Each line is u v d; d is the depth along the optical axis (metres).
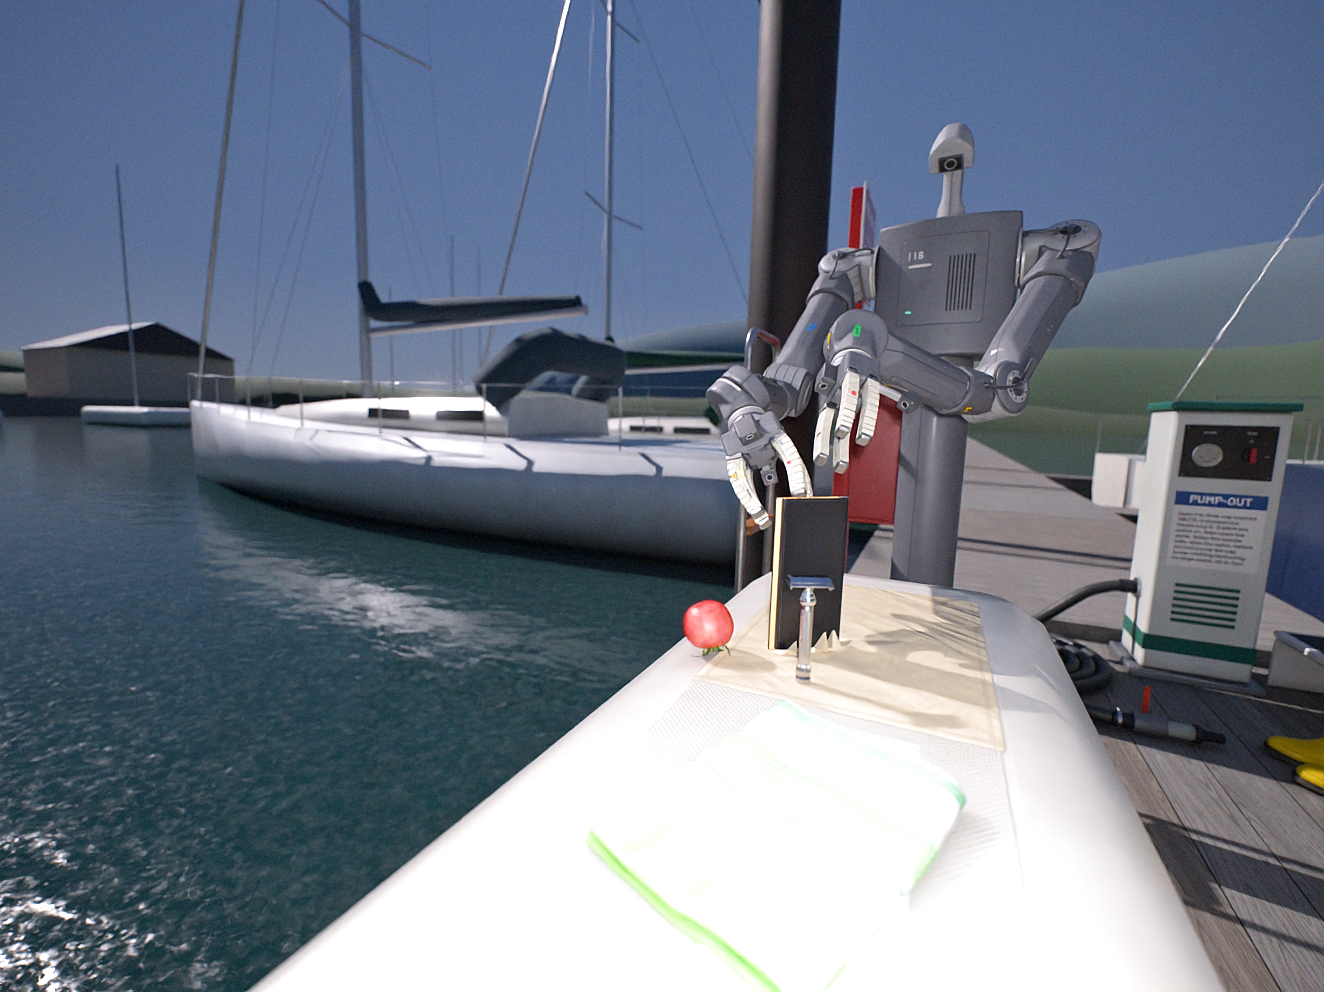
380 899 0.358
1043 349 1.088
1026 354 1.063
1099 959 0.315
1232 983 0.942
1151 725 1.694
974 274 1.278
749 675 0.647
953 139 1.249
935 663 0.691
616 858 0.353
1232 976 0.955
